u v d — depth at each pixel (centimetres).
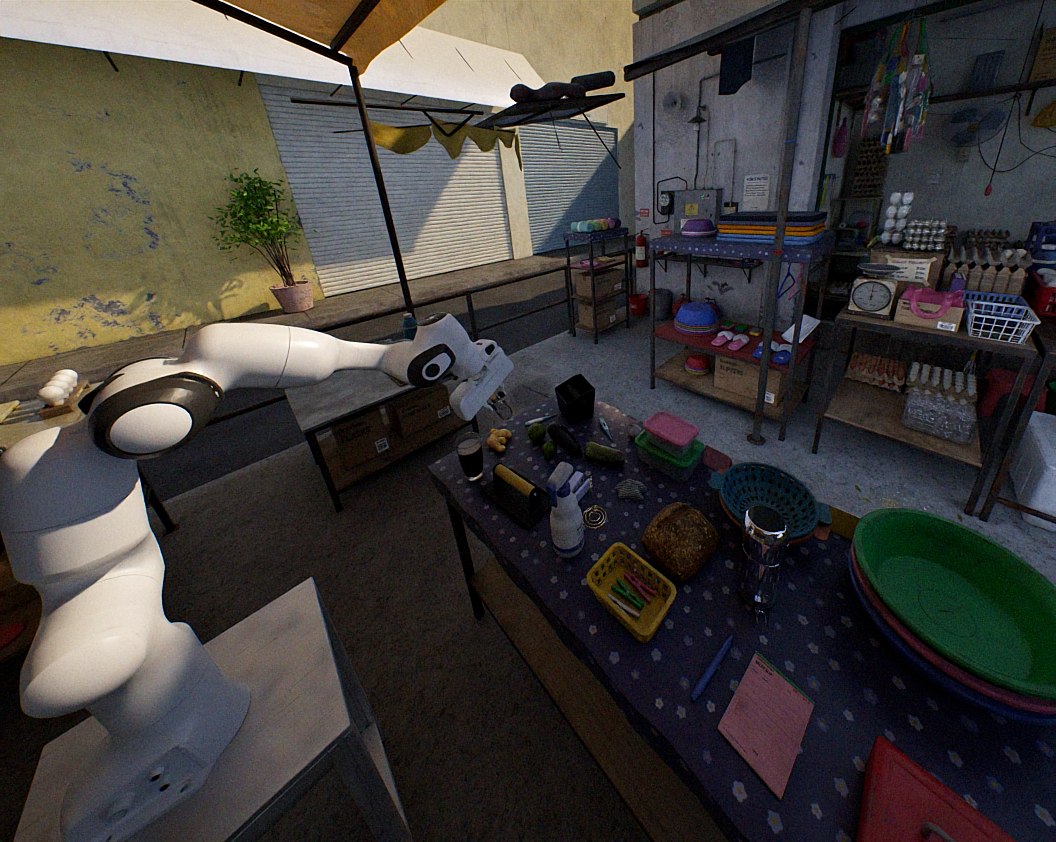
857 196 444.1
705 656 67.0
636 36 394.5
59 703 43.1
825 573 79.9
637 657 67.4
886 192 446.4
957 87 383.3
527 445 125.7
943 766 53.1
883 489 189.7
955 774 52.4
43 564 44.9
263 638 77.3
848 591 76.2
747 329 273.8
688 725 58.6
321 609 85.6
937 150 406.2
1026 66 349.5
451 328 83.6
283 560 169.7
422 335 80.6
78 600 49.3
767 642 68.5
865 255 321.5
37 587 48.9
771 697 60.8
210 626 144.4
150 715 54.5
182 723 57.5
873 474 199.5
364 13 171.2
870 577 64.5
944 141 382.6
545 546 89.5
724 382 258.1
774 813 50.0
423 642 135.3
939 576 72.0
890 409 206.4
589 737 93.2
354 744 65.1
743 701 60.5
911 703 59.6
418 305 284.7
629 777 86.6
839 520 88.4
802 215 201.1
